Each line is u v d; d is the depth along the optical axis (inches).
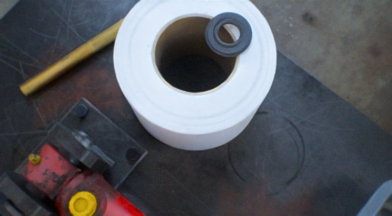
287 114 19.44
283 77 19.87
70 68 19.47
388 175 18.84
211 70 19.89
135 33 15.81
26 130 19.07
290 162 18.91
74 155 15.26
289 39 58.47
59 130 15.47
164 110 15.11
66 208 15.18
